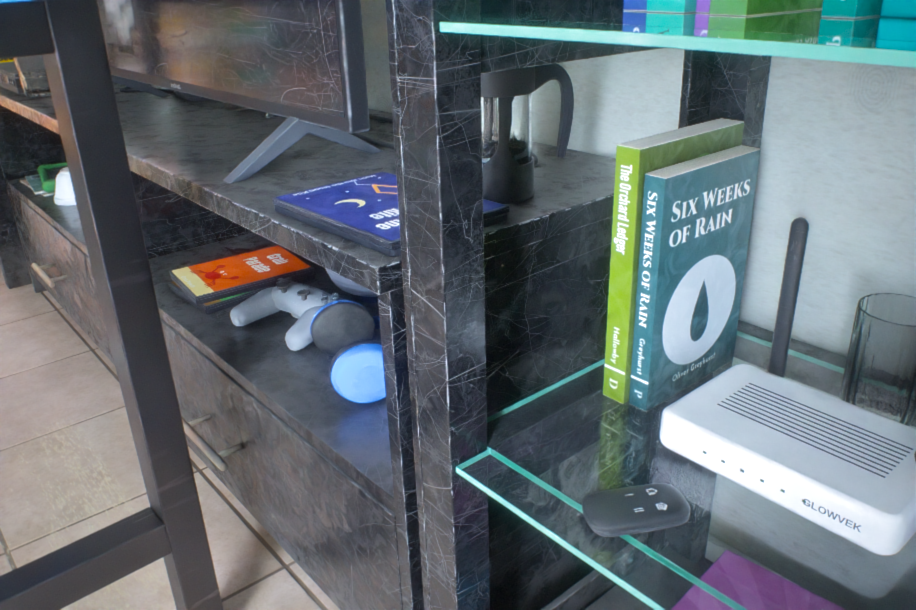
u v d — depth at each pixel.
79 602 1.022
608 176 0.825
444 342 0.557
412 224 0.545
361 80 0.786
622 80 0.891
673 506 0.530
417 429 0.624
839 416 0.587
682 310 0.655
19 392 1.552
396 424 0.671
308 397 0.896
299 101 0.859
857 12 0.417
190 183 0.859
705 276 0.664
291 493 0.930
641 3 0.511
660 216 0.595
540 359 0.772
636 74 0.874
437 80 0.481
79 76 0.649
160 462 0.810
